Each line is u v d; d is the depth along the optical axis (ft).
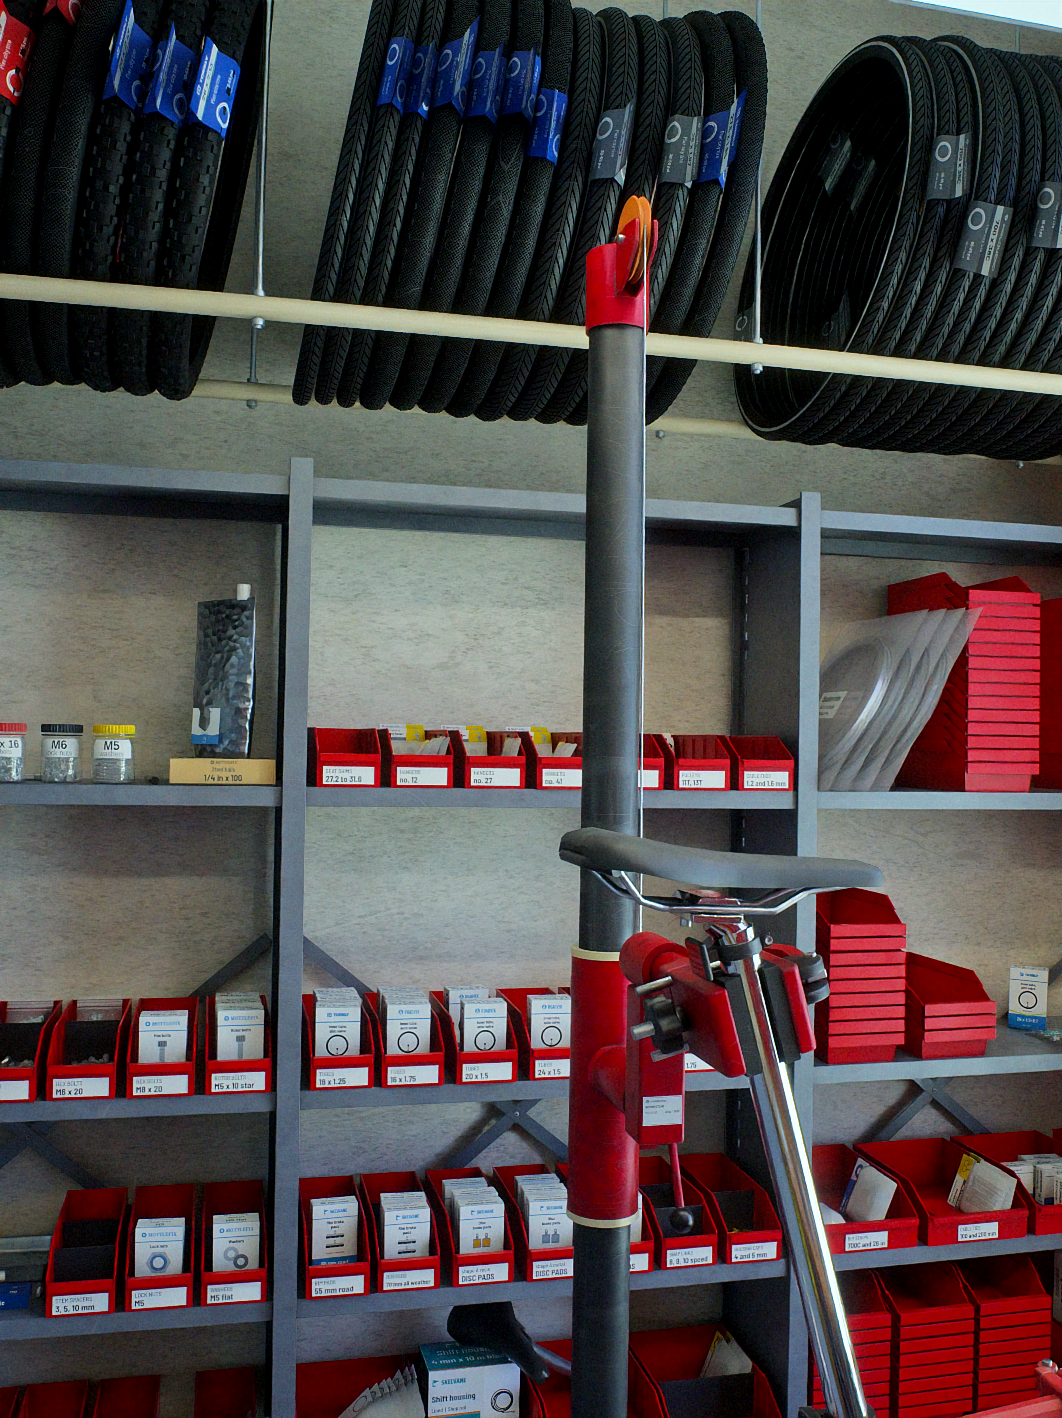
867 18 9.035
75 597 7.694
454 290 5.972
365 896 8.064
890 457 8.994
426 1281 6.965
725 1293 8.459
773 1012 3.333
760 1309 7.977
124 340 5.946
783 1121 3.339
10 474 6.559
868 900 8.138
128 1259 6.690
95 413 7.743
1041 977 8.570
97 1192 7.493
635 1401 7.814
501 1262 7.068
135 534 7.784
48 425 7.678
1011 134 6.339
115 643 7.743
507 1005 7.744
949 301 6.398
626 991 4.573
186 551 7.853
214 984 7.726
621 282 4.566
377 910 8.080
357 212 5.683
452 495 7.102
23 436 7.643
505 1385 7.535
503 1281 7.061
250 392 7.202
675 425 7.795
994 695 7.914
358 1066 6.905
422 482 8.207
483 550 8.291
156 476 6.731
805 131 7.924
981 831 9.099
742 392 8.049
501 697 8.298
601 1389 4.543
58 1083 6.537
